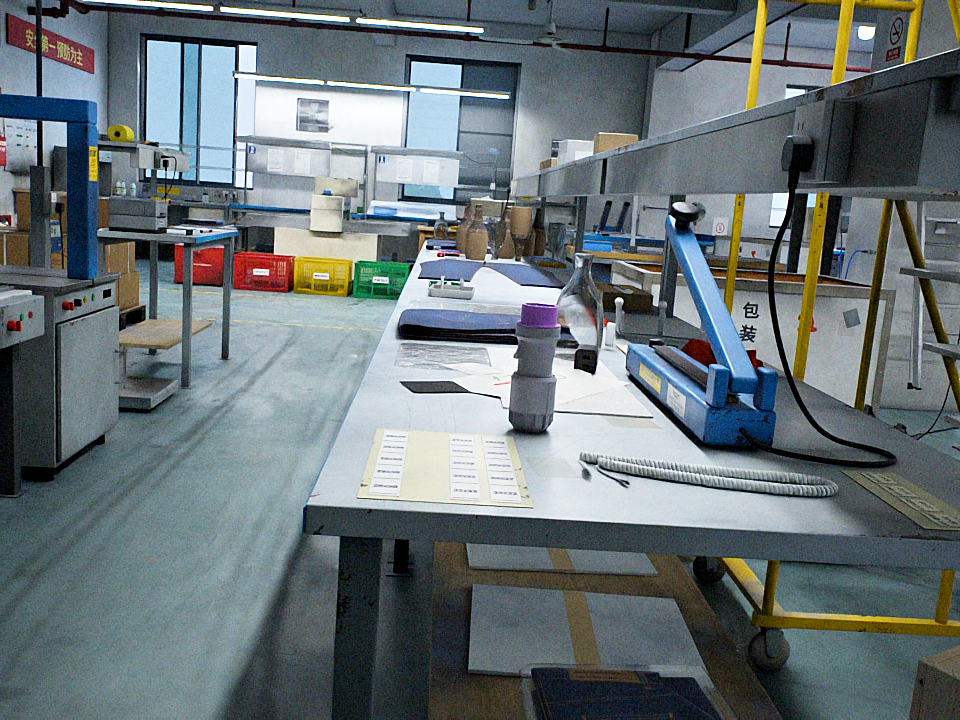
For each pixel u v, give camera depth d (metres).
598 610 2.010
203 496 3.242
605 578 2.210
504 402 1.341
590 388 1.489
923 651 2.445
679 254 1.445
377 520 0.863
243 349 6.171
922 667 1.245
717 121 1.522
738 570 2.514
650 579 2.224
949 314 5.665
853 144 1.006
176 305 8.077
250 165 12.753
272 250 12.461
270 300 8.907
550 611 1.988
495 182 12.870
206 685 2.029
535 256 5.242
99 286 3.553
